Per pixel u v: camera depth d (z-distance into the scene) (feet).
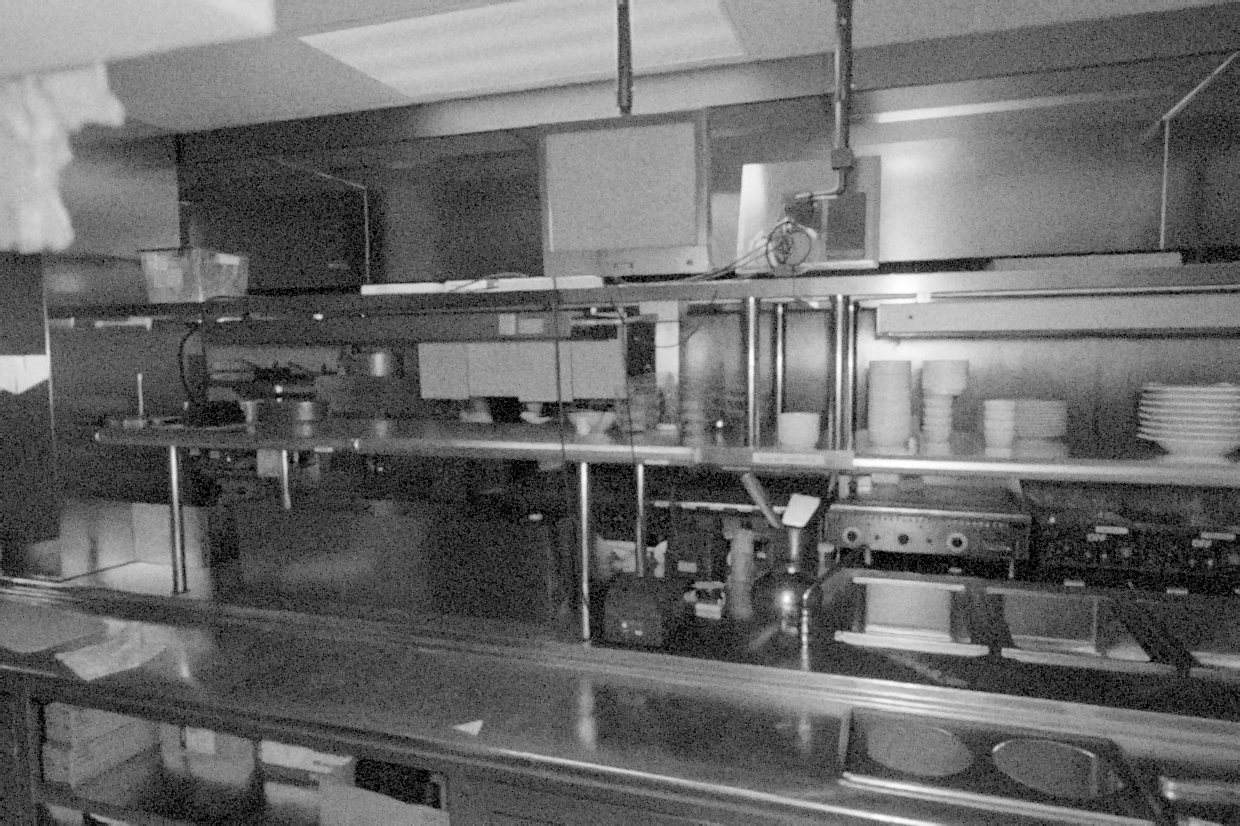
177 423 9.116
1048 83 7.675
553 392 9.032
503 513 8.083
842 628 7.284
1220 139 8.733
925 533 12.401
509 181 11.478
